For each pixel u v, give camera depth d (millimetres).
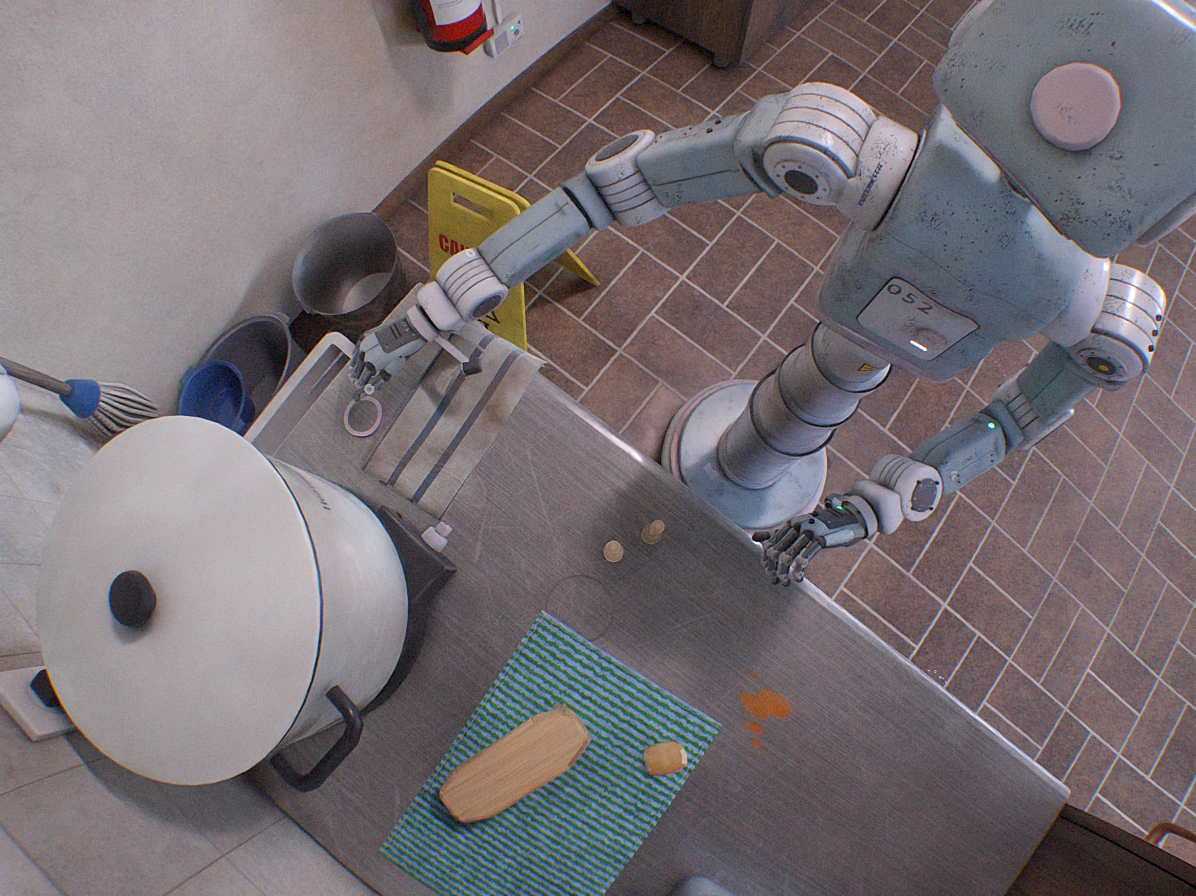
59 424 1017
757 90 1894
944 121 432
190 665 395
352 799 673
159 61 868
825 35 1955
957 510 1640
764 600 719
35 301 941
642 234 1786
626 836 665
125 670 393
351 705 453
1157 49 235
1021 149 287
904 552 1620
